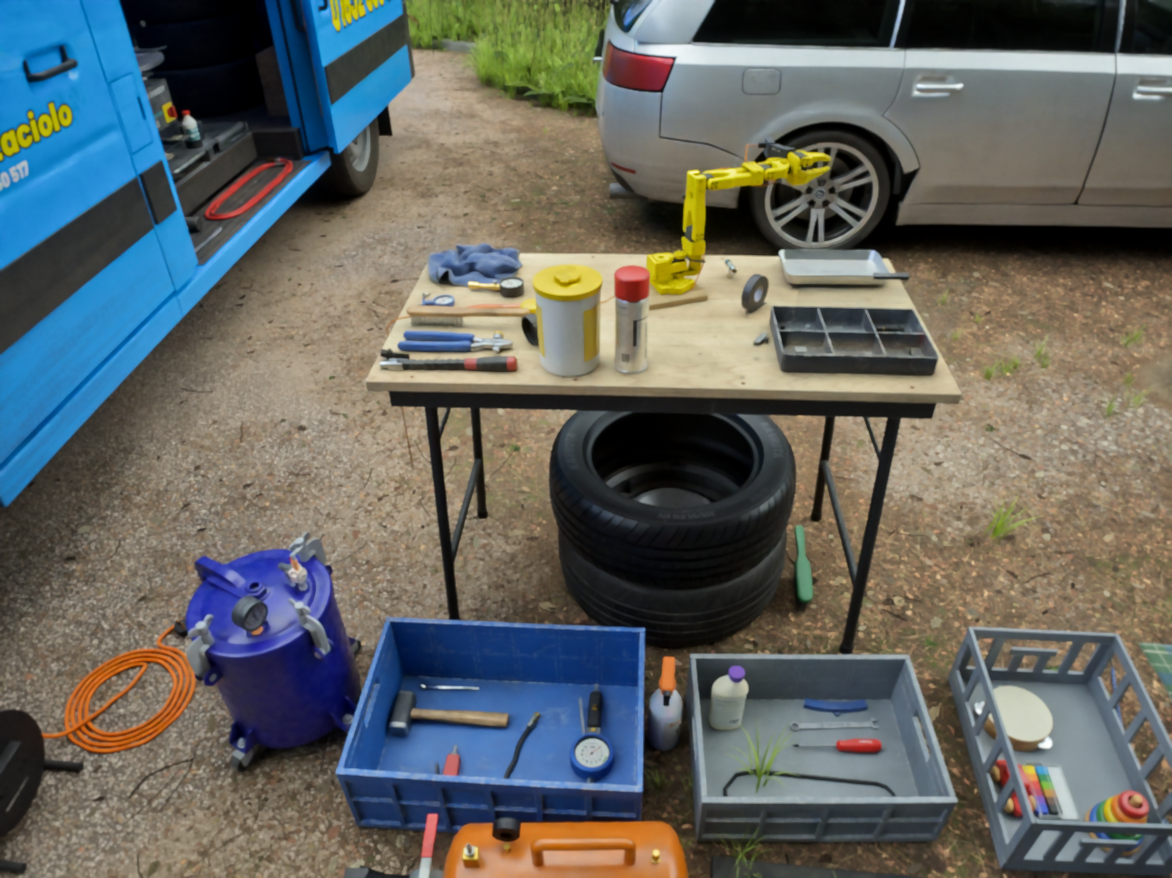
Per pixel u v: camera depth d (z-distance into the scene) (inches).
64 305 85.22
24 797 65.55
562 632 72.39
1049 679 75.40
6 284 76.12
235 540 94.19
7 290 76.29
